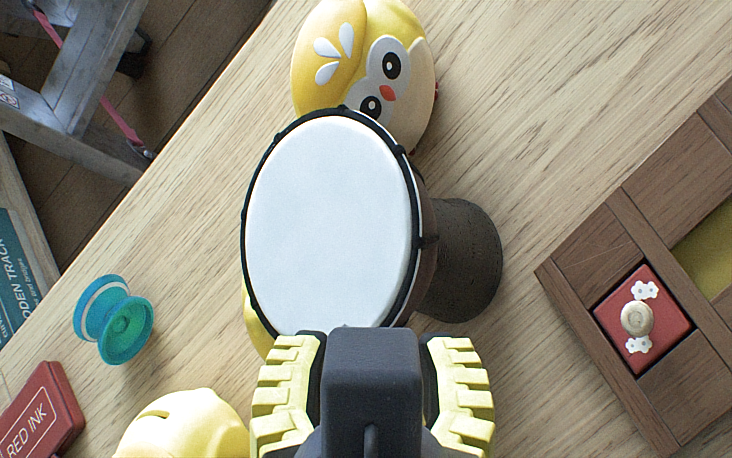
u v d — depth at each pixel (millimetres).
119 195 1725
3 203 1719
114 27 1008
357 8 460
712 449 437
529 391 489
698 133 435
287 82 599
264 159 362
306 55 465
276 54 606
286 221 351
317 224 342
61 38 1375
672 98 458
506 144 506
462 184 520
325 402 151
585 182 479
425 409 248
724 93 430
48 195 1836
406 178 324
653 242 443
